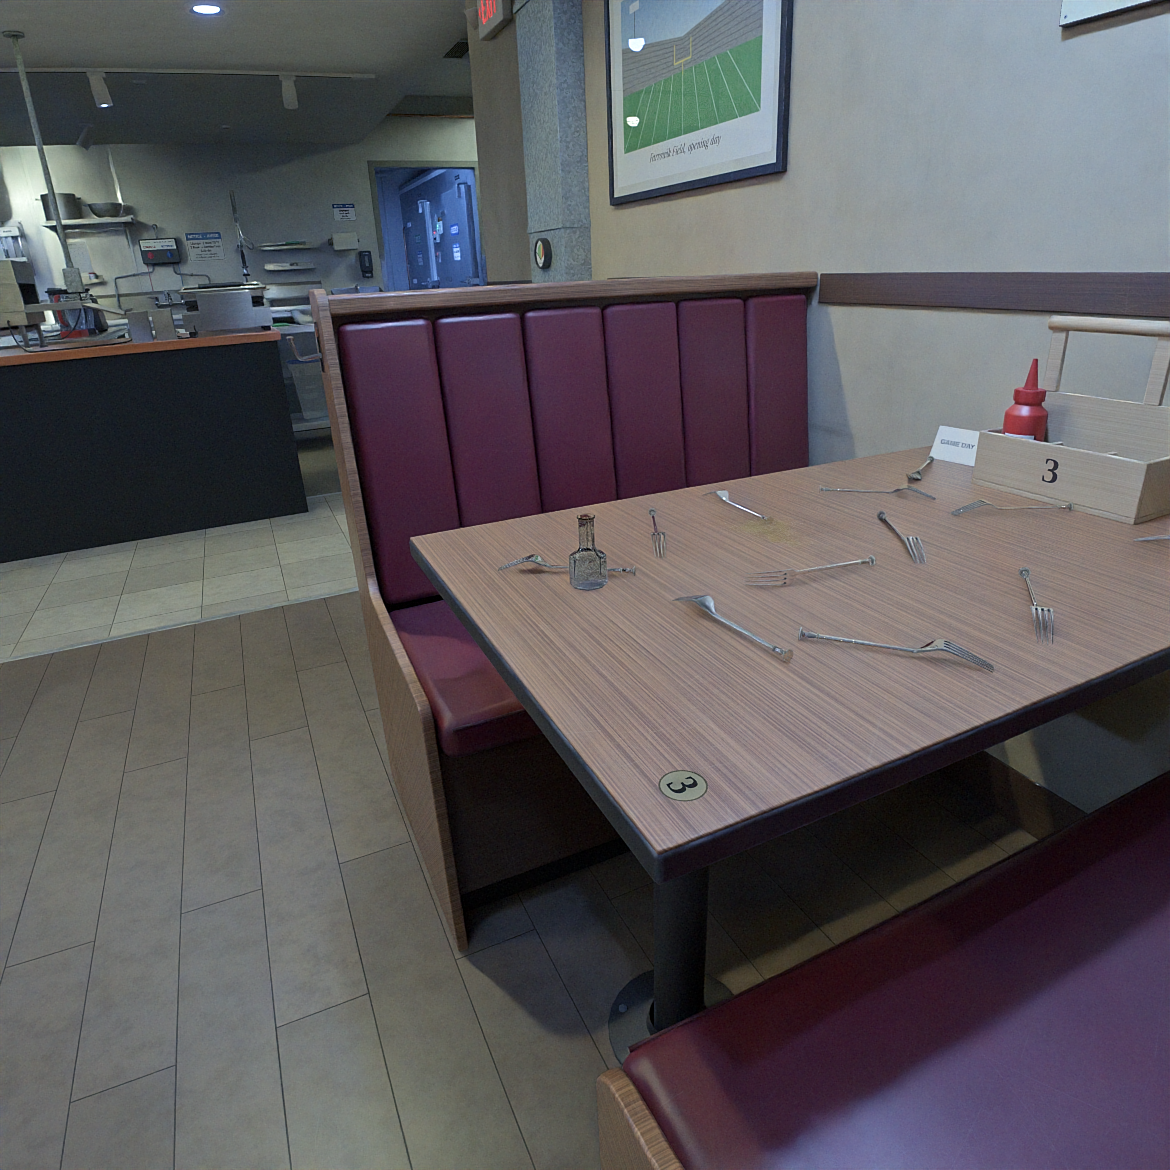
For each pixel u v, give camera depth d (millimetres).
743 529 1016
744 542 969
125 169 5954
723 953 1261
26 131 5144
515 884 1396
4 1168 960
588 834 1355
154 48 3644
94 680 2249
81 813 1665
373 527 1432
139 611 2729
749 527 1020
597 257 2669
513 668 687
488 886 1369
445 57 5521
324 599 2759
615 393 1574
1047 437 1130
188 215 6255
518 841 1290
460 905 1252
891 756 539
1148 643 674
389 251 11095
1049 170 1184
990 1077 582
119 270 6178
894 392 1581
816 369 1782
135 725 2004
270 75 4229
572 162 2562
